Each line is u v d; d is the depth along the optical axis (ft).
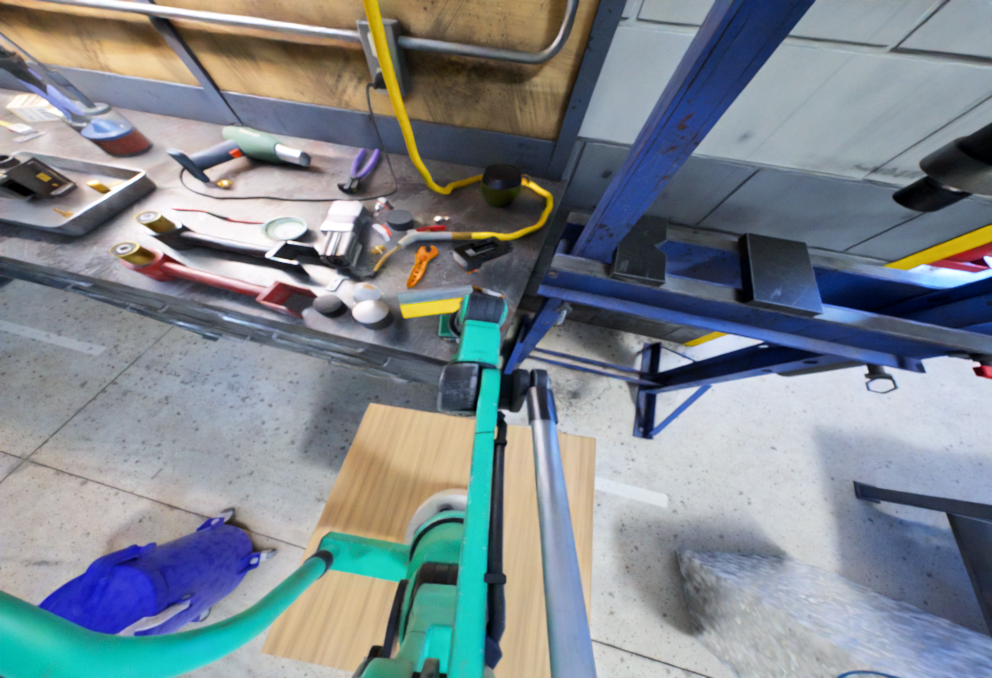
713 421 4.236
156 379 4.339
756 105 1.689
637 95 1.780
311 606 1.265
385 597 1.286
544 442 0.482
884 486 3.857
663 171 1.108
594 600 3.201
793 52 1.458
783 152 1.879
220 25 1.904
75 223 1.864
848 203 2.078
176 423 4.030
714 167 2.067
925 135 1.639
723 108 0.881
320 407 4.192
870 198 2.011
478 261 1.722
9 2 2.099
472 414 0.661
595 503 3.672
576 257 1.692
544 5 1.456
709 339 4.464
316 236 1.980
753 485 3.822
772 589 2.634
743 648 2.547
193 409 4.132
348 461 1.559
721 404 4.368
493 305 0.797
